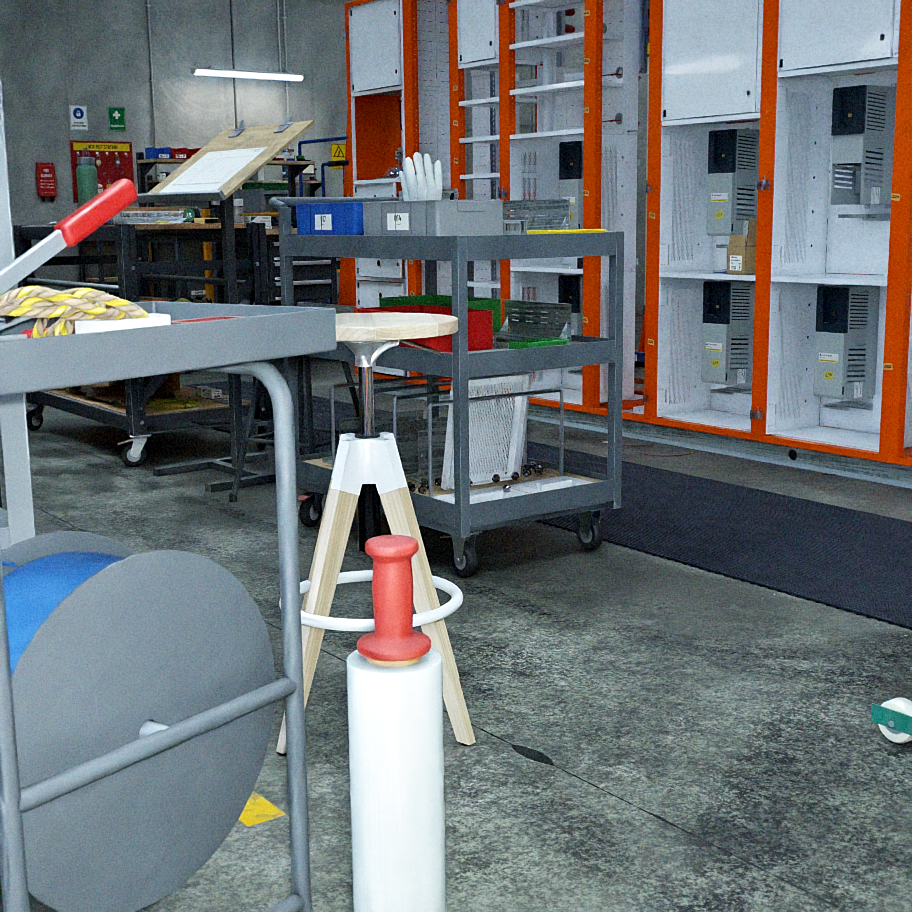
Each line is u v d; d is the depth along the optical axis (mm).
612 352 3666
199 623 1461
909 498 4445
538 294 6407
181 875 1477
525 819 2119
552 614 3204
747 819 2109
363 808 1321
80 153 12403
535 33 6261
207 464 5116
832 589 3350
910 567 3550
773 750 2378
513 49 6104
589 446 5518
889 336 4616
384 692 1286
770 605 3255
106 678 1359
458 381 3362
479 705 2615
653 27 5340
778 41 4849
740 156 5264
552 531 4044
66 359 1230
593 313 5839
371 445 2442
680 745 2406
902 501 4400
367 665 1306
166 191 4824
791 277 4934
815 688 2685
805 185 5056
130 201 1352
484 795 2209
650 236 5497
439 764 1330
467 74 14341
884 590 3339
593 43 5631
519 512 3545
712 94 5149
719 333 5409
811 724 2497
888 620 3095
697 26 5168
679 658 2876
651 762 2333
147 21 12623
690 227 5830
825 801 2170
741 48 5005
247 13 13230
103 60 12421
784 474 4878
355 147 7274
